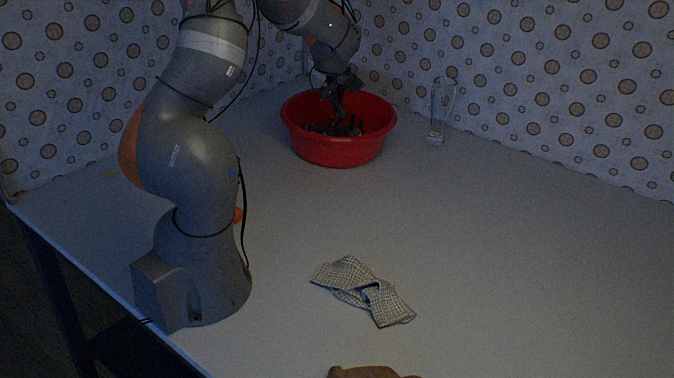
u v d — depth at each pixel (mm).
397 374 1050
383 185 1613
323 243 1377
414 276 1287
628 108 1542
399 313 1166
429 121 1984
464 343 1124
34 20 1358
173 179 946
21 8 1323
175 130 954
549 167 1738
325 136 1572
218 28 964
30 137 1467
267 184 1595
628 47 1475
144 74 1676
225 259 1121
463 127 1924
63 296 1693
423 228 1445
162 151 940
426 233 1427
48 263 1602
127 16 1554
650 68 1463
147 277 1047
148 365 1836
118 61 1587
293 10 1131
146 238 1368
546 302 1232
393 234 1418
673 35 1397
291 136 1704
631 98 1526
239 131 1864
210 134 975
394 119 1684
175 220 1041
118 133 1685
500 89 1768
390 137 1869
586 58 1556
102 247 1333
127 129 996
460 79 1847
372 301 1165
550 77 1646
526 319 1187
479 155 1786
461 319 1179
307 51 2249
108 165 1649
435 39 1842
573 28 1543
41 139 1494
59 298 1684
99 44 1519
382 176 1655
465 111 1890
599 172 1678
